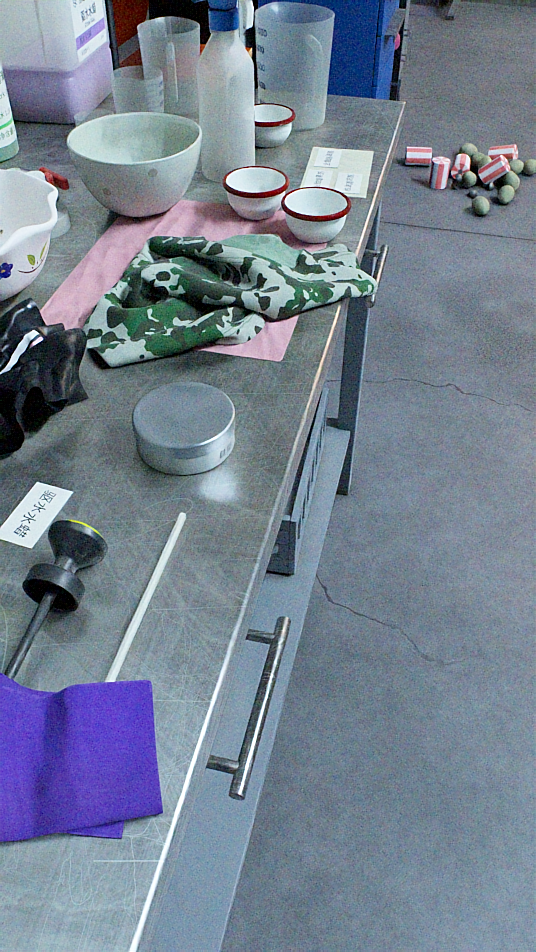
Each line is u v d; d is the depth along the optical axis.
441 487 1.795
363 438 1.916
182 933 0.952
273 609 1.306
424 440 1.912
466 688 1.422
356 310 1.425
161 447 0.578
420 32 4.509
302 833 1.233
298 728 1.364
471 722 1.373
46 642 0.490
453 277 2.475
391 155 1.083
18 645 0.469
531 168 3.009
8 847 0.400
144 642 0.491
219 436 0.585
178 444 0.577
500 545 1.670
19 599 0.514
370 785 1.291
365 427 1.946
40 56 1.055
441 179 2.920
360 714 1.384
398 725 1.369
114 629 0.498
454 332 2.251
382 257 1.031
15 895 0.383
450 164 3.118
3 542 0.549
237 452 0.618
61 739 0.432
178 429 0.591
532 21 4.729
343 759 1.323
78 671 0.475
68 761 0.421
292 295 0.739
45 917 0.376
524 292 2.414
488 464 1.852
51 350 0.652
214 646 0.489
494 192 2.933
